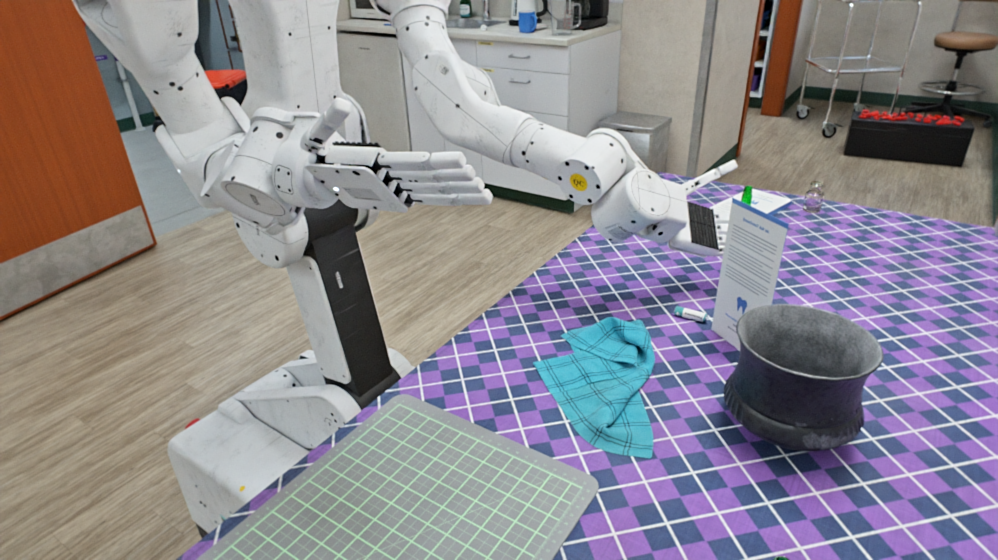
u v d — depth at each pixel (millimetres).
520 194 3530
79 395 2134
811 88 5361
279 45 915
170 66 838
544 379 854
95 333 2472
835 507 656
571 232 3162
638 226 907
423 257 2967
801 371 796
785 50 4698
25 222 2583
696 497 673
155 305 2649
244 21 932
